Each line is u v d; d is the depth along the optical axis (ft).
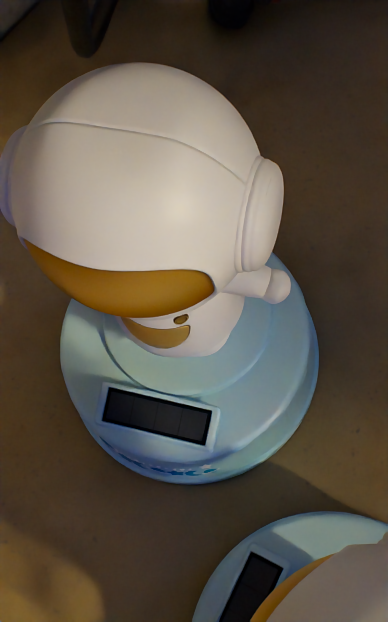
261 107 0.841
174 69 0.456
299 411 0.698
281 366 0.658
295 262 0.769
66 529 0.708
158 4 0.914
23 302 0.799
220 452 0.641
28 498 0.724
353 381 0.717
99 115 0.428
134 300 0.452
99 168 0.416
